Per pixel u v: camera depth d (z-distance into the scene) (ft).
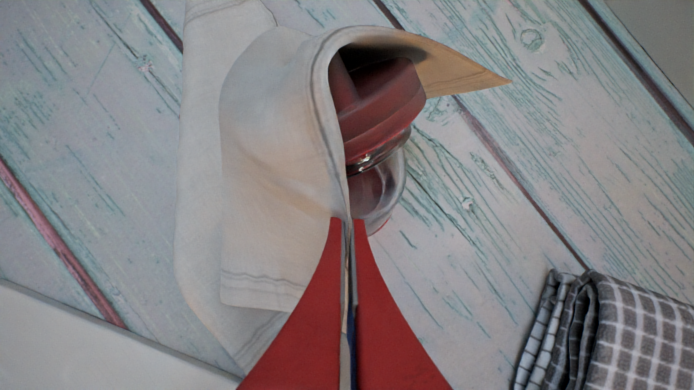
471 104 0.914
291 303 0.682
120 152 0.824
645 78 0.968
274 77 0.459
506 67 0.935
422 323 0.842
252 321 0.787
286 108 0.407
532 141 0.918
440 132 0.899
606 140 0.937
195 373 0.749
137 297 0.793
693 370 0.654
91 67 0.839
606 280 0.696
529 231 0.891
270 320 0.801
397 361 0.250
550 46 0.953
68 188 0.805
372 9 0.919
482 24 0.942
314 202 0.443
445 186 0.884
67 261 0.788
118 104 0.835
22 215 0.790
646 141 0.947
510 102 0.925
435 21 0.931
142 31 0.859
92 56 0.842
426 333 0.840
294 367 0.237
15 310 0.732
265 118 0.441
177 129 0.841
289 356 0.245
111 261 0.796
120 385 0.734
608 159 0.932
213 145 0.799
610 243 0.907
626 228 0.915
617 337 0.647
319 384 0.228
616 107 0.950
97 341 0.739
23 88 0.820
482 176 0.896
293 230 0.558
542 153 0.917
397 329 0.276
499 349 0.852
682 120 0.964
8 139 0.805
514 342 0.857
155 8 0.868
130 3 0.864
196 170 0.781
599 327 0.661
